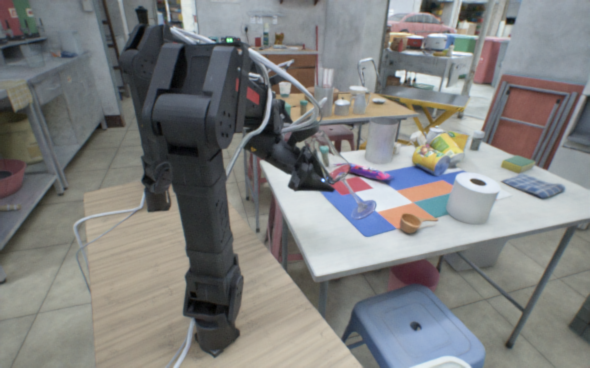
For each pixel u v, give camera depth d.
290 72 3.343
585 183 1.963
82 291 1.498
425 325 0.874
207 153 0.351
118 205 0.865
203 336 0.482
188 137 0.340
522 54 2.343
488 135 2.455
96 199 0.888
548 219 0.872
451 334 0.851
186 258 0.689
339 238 0.768
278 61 3.254
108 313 0.559
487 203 0.805
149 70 0.689
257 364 0.487
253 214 2.115
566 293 1.586
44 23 2.952
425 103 2.434
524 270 1.723
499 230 0.819
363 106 1.720
